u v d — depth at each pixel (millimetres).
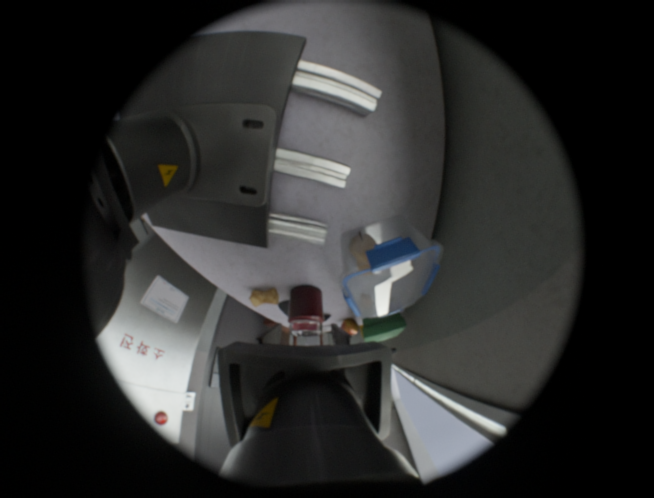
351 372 64
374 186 132
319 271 219
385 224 167
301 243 175
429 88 59
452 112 70
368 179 126
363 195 138
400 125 88
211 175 72
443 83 56
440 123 81
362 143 101
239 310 1196
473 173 85
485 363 82
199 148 56
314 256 194
